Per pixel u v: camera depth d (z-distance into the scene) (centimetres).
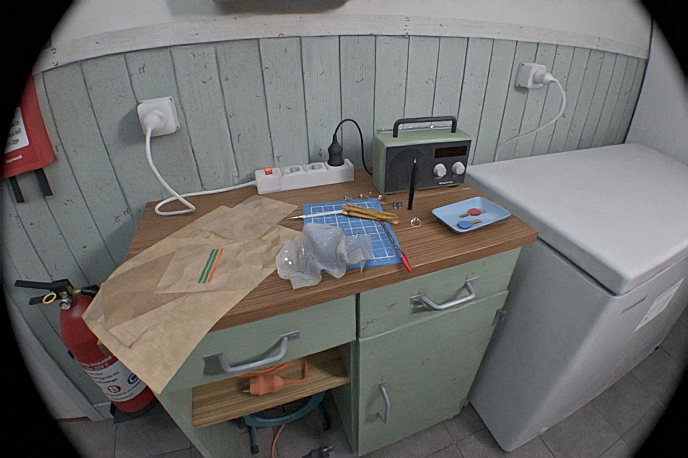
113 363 76.6
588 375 80.7
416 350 70.9
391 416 85.4
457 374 86.4
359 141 87.7
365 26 71.8
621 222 67.4
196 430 63.7
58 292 66.4
